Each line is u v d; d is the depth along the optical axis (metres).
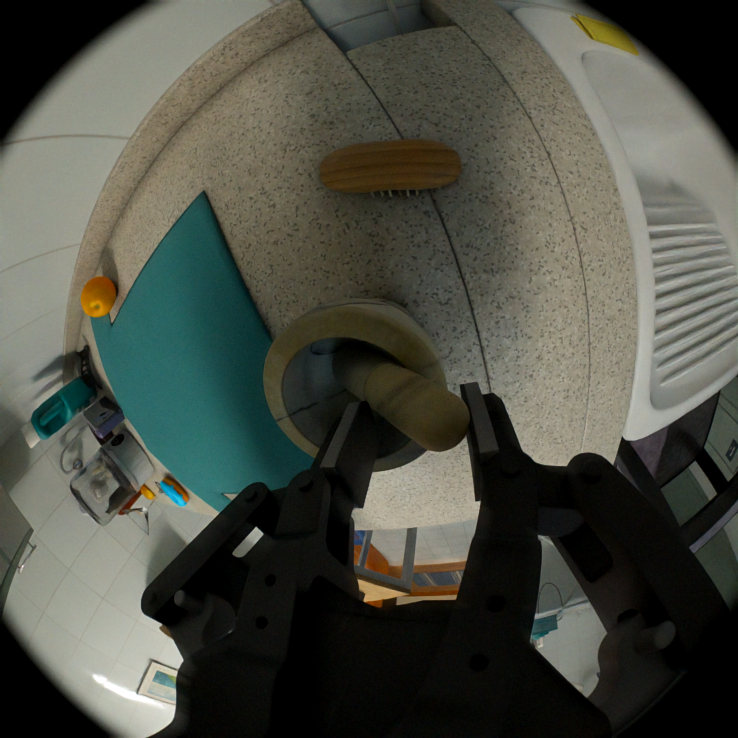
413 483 0.284
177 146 0.133
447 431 0.061
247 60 0.074
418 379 0.079
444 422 0.061
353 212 0.159
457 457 0.251
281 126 0.126
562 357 0.175
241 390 0.262
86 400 0.384
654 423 0.186
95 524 0.491
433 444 0.064
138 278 0.219
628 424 0.202
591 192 0.102
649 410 0.183
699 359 0.139
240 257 0.191
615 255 0.119
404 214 0.154
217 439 0.323
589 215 0.112
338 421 0.097
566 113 0.070
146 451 0.467
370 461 0.091
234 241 0.185
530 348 0.180
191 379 0.275
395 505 0.313
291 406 0.137
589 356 0.169
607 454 0.208
